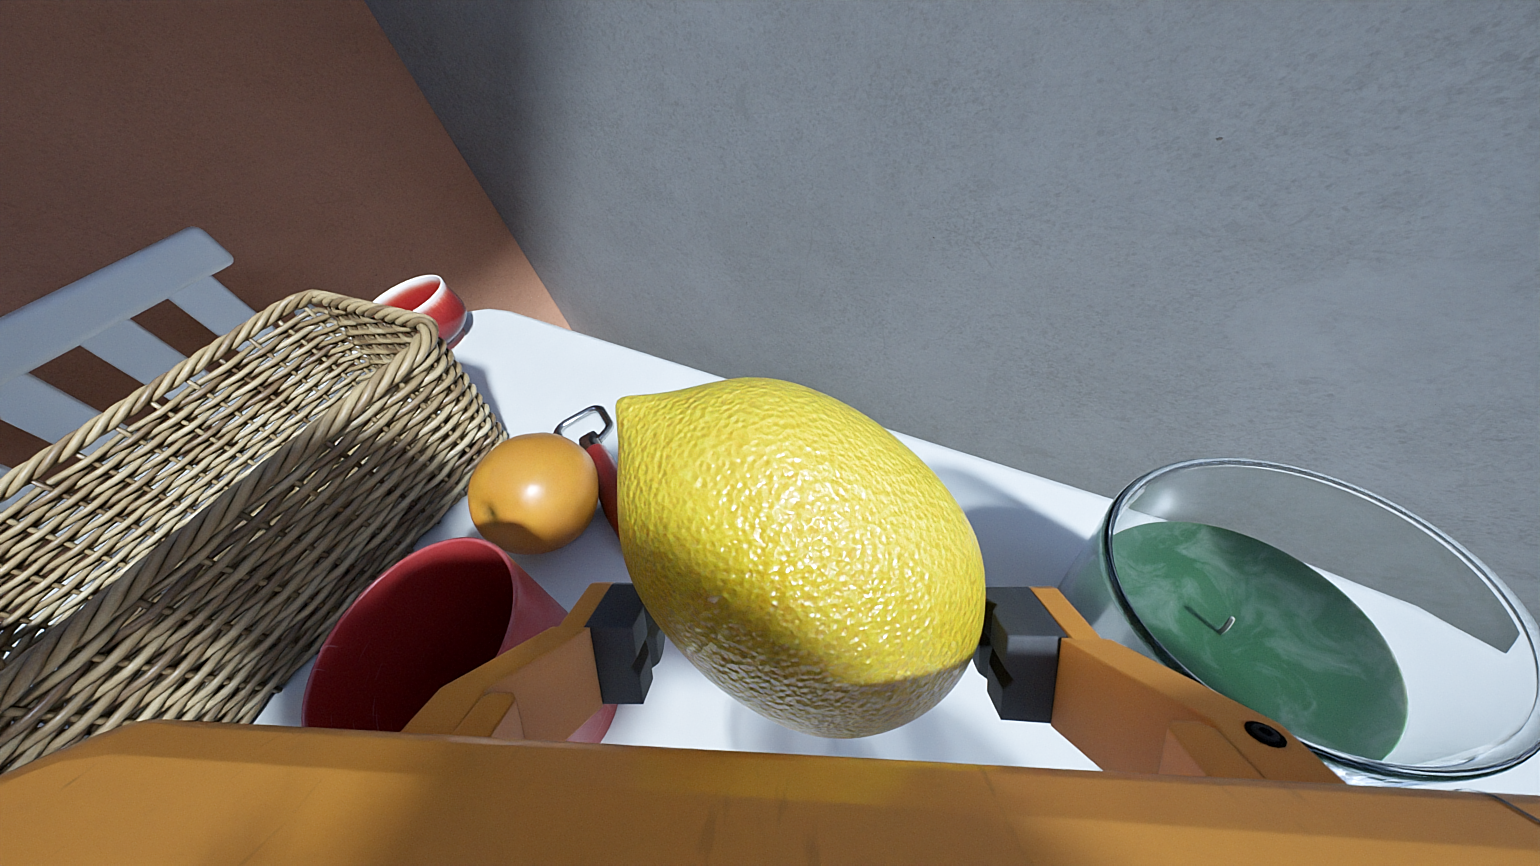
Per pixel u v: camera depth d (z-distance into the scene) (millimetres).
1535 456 452
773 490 69
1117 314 568
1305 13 347
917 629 71
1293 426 550
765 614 68
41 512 300
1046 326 628
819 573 68
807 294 827
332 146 943
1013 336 666
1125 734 71
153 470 334
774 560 68
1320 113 376
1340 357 480
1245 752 57
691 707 217
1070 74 440
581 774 52
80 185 731
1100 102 442
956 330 711
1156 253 503
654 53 657
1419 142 360
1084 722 77
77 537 314
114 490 322
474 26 806
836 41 525
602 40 688
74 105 707
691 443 75
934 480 84
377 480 277
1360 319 451
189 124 796
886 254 683
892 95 533
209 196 836
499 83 873
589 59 724
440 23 846
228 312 742
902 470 79
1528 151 337
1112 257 528
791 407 78
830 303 812
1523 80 319
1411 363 454
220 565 225
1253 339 510
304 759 55
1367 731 125
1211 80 395
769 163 682
